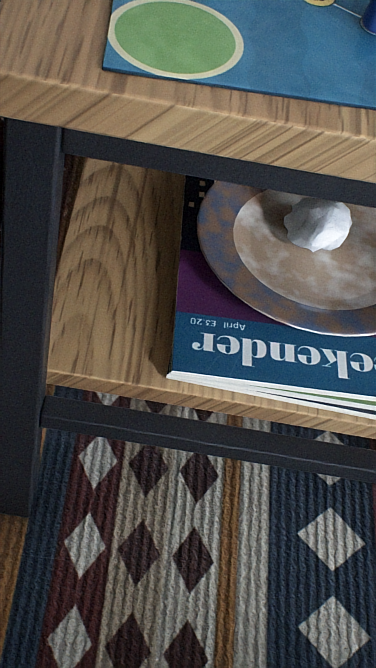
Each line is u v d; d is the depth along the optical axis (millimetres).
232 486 896
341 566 861
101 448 902
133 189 897
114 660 783
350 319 791
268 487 901
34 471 798
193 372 755
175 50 548
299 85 544
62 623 795
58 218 631
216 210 847
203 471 902
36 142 564
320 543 873
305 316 785
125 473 889
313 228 821
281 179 573
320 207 824
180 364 758
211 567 843
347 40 577
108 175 904
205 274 821
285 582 844
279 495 897
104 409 762
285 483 906
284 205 876
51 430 907
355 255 849
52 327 784
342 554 869
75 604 807
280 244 845
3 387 722
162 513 869
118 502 870
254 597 832
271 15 582
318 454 763
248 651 802
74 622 797
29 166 577
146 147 566
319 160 540
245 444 759
